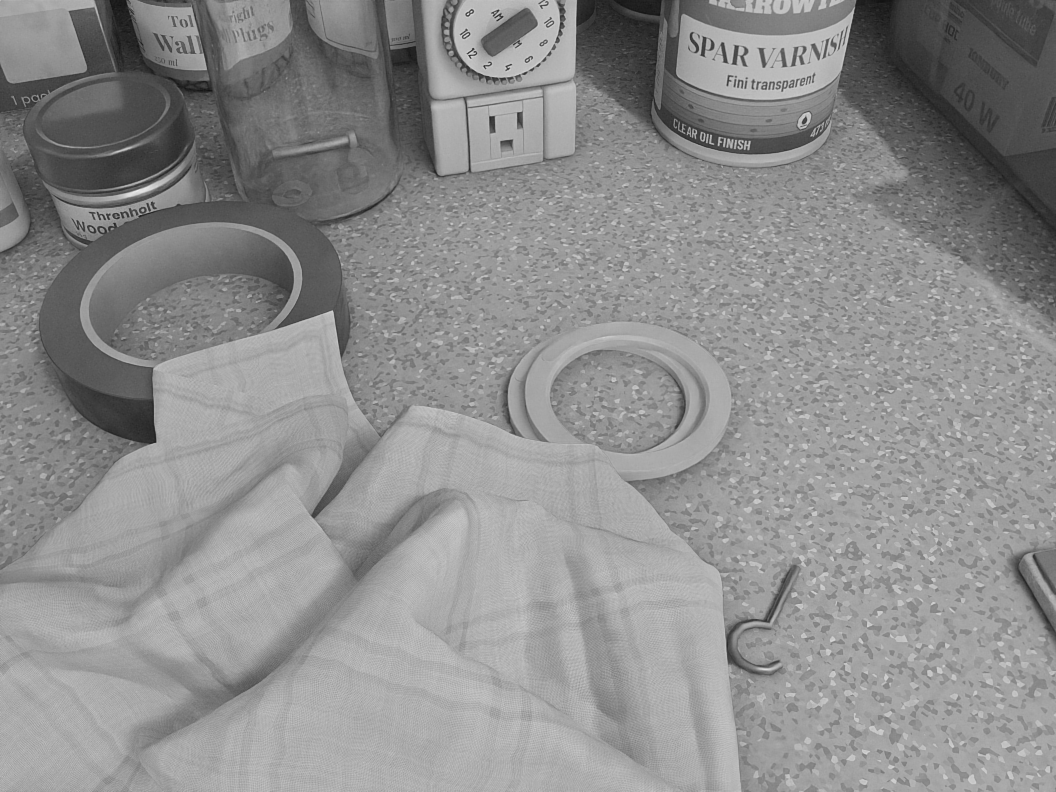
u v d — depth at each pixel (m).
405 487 0.318
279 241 0.410
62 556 0.321
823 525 0.344
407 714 0.247
